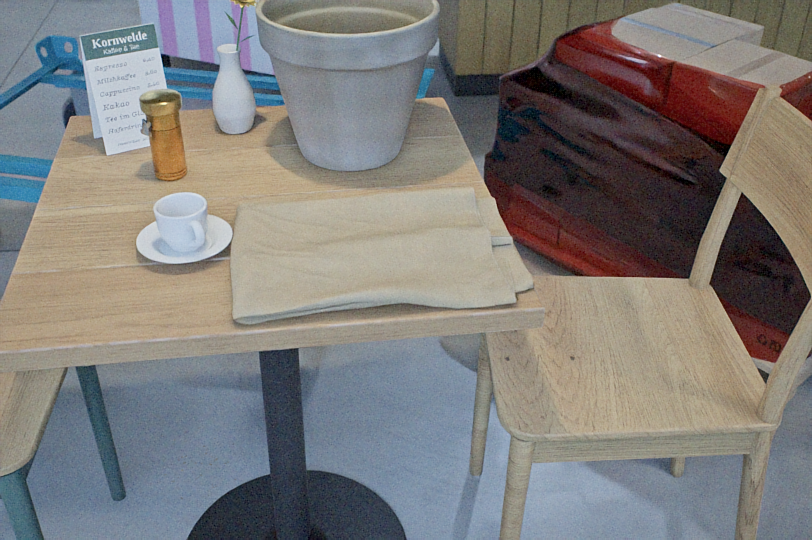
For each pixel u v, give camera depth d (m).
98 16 4.129
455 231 1.086
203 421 1.911
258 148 1.326
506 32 3.215
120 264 1.067
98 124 1.340
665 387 1.310
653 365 1.352
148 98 1.182
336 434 1.880
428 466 1.806
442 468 1.802
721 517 1.701
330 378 2.029
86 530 1.668
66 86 2.810
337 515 1.671
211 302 1.003
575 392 1.301
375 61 1.129
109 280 1.038
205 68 3.598
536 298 1.013
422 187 1.229
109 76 1.271
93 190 1.217
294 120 1.244
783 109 1.312
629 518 1.698
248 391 1.991
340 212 1.145
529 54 3.270
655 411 1.268
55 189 1.219
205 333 0.956
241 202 1.192
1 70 3.569
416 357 2.092
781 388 1.215
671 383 1.318
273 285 1.008
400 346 2.126
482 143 3.040
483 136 3.086
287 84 1.196
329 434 1.880
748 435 1.269
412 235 1.077
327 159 1.252
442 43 3.526
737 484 1.770
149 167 1.274
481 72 3.330
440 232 1.083
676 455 1.282
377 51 1.122
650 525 1.684
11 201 2.694
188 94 2.725
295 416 1.400
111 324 0.969
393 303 0.999
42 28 3.987
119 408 1.943
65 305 0.997
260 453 1.834
